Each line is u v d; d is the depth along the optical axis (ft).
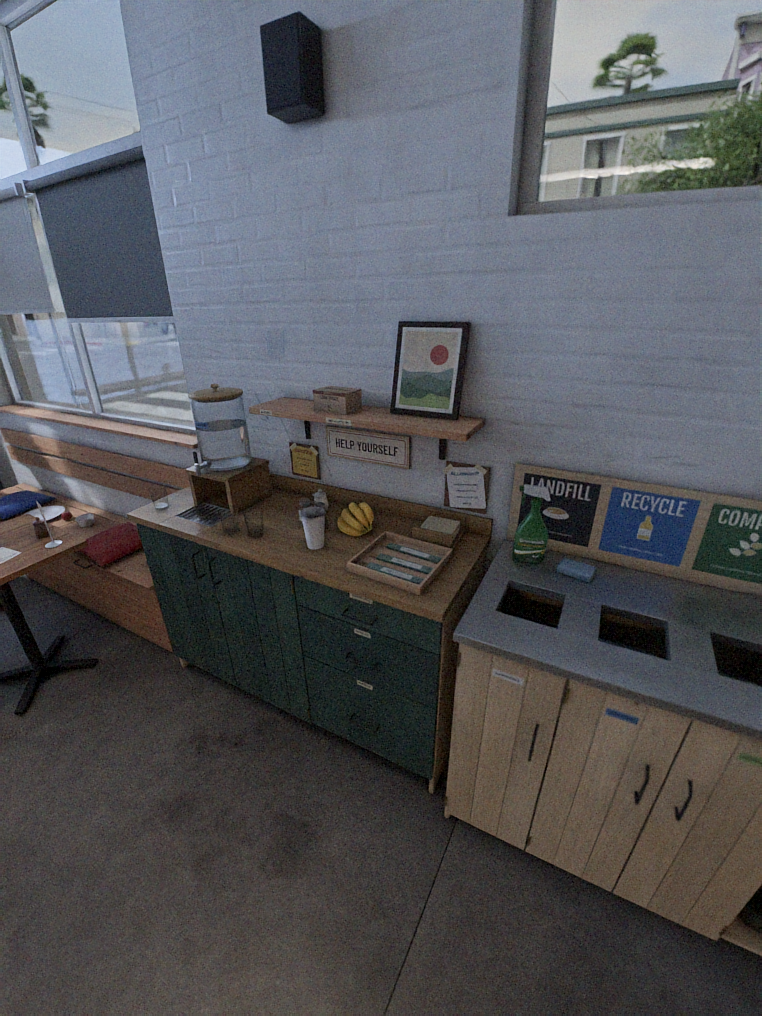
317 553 5.048
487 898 4.442
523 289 4.193
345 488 6.203
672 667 3.402
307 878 4.632
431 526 5.249
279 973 3.919
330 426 5.860
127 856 4.808
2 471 11.760
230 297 5.862
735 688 3.194
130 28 5.009
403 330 4.839
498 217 4.053
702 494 4.077
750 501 3.910
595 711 3.521
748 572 4.136
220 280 5.832
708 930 3.859
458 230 4.256
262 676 6.154
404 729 5.102
